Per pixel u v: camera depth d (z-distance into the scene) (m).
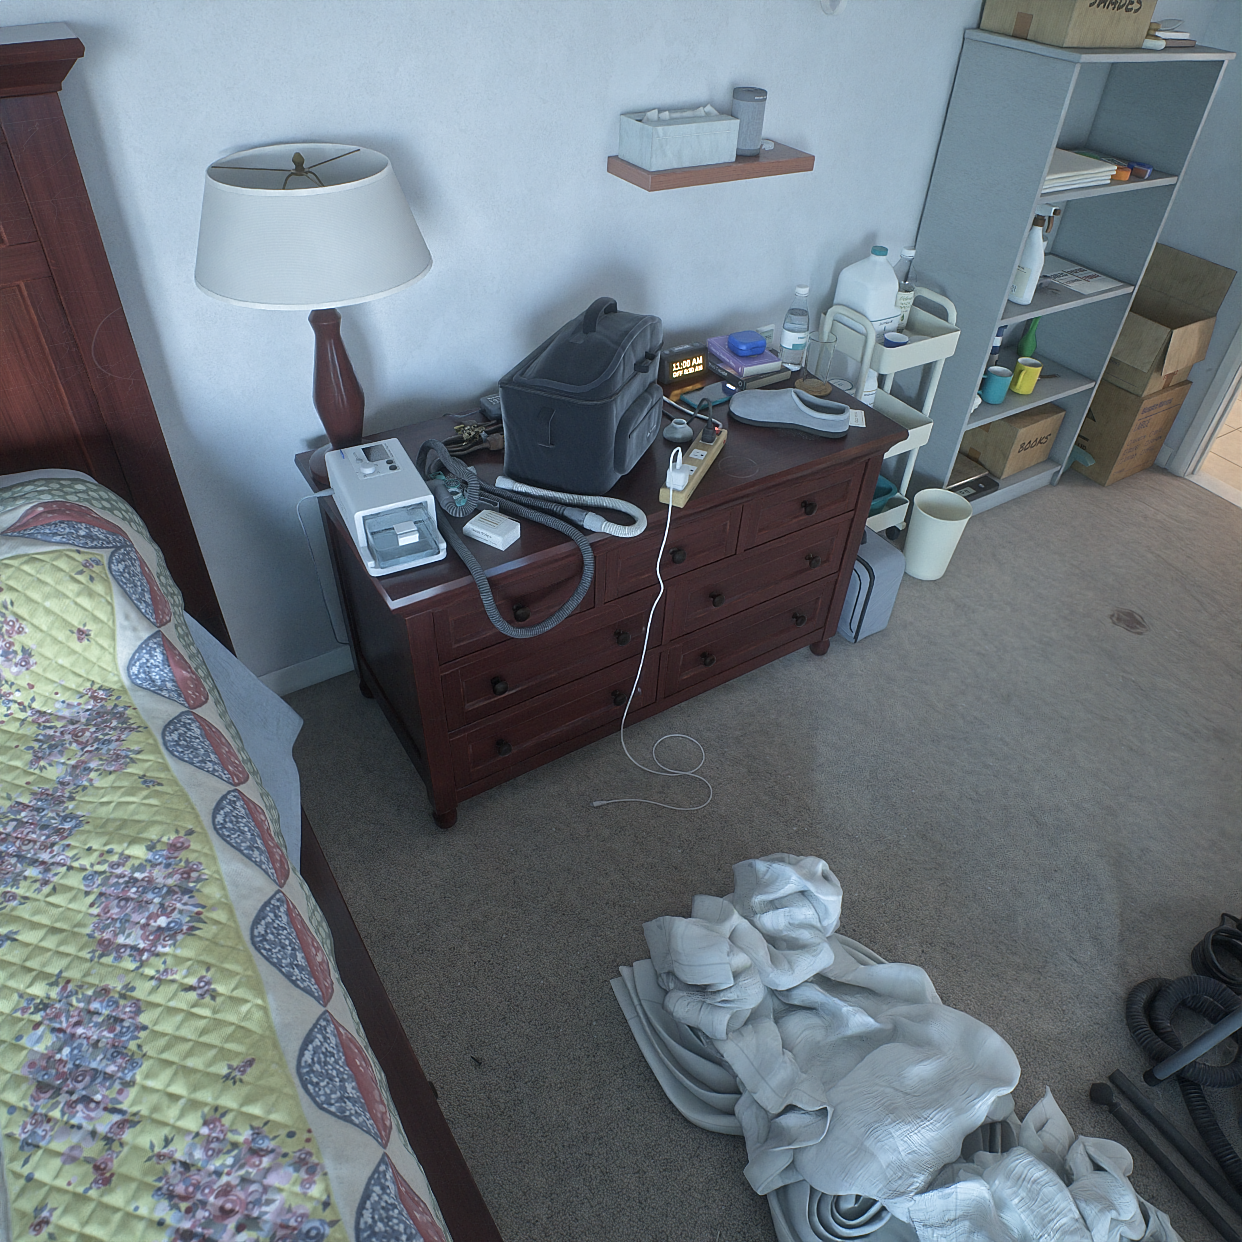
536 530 1.634
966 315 2.483
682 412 1.999
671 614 1.961
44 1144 0.754
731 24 1.859
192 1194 0.736
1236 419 3.710
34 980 0.866
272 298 1.343
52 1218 0.711
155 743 1.103
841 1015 1.543
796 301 2.455
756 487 1.807
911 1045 1.512
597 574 1.749
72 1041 0.826
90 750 1.087
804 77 2.037
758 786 2.114
